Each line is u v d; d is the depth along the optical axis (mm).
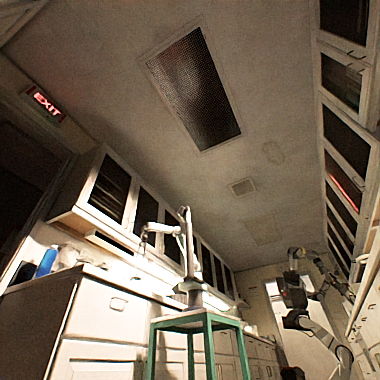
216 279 3547
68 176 1824
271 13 1559
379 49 937
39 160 2414
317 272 4653
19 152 2411
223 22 1586
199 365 1563
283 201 3299
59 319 854
